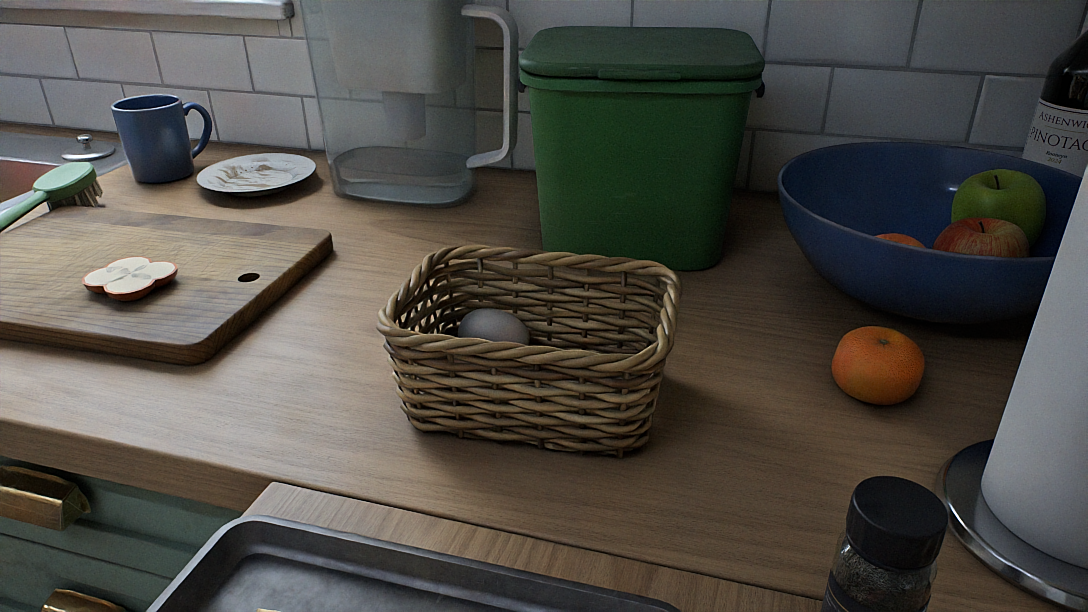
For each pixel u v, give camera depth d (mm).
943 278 589
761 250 820
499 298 631
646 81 676
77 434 561
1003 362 631
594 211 753
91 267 752
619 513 487
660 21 906
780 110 913
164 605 406
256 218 908
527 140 1022
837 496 498
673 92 677
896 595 347
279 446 547
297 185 1002
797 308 711
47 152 1123
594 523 480
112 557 700
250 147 1143
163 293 705
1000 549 443
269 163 1040
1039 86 826
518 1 942
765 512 487
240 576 442
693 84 672
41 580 772
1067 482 417
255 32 1070
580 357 482
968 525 459
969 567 447
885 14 837
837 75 878
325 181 1014
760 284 753
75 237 815
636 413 504
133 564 695
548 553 459
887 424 562
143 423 571
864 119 891
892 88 868
